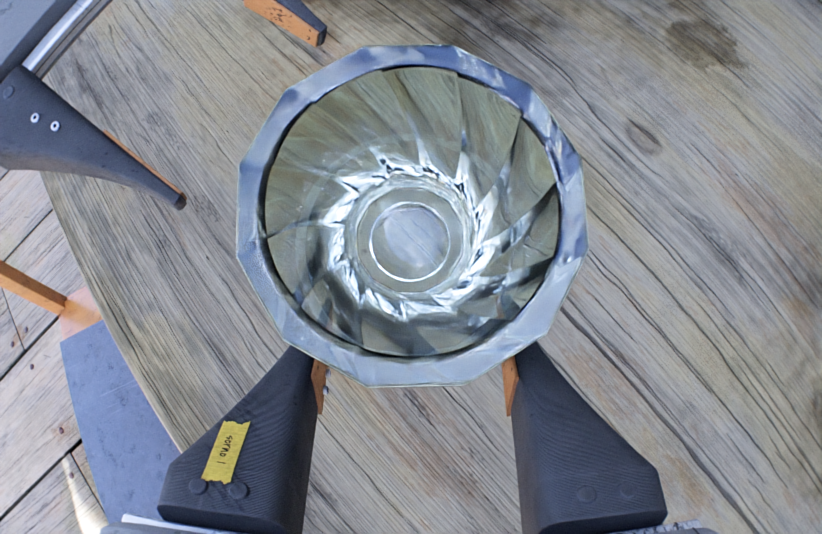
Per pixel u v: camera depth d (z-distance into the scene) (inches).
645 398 9.17
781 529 7.90
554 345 9.66
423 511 8.90
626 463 4.48
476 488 8.96
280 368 5.71
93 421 33.94
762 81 11.27
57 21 5.80
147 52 13.01
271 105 11.88
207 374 9.98
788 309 9.38
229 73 12.35
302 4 6.49
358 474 9.19
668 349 9.42
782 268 9.67
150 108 12.27
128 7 13.90
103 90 12.74
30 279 36.94
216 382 9.92
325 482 9.18
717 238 10.03
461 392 9.53
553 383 5.47
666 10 12.16
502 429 9.26
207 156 11.58
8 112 5.25
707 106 11.08
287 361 5.82
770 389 8.90
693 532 3.81
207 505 4.20
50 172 12.04
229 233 10.90
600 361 9.48
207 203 11.18
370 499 9.03
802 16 12.10
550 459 4.63
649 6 12.23
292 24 6.69
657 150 10.78
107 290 10.75
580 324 9.74
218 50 12.68
